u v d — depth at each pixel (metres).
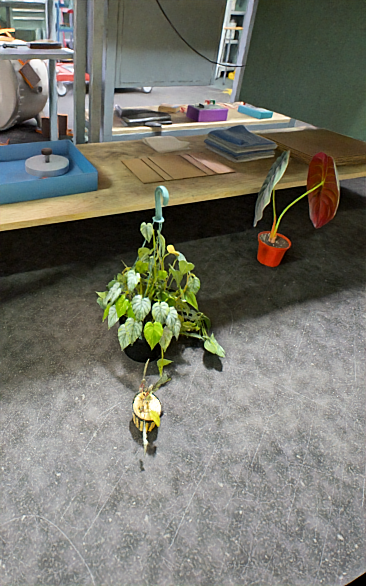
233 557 0.456
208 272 0.981
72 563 0.447
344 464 0.558
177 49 1.463
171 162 1.187
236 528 0.483
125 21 1.343
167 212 1.284
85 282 0.929
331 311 0.860
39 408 0.623
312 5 1.115
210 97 3.311
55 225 1.180
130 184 1.029
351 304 0.884
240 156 1.222
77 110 1.387
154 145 1.340
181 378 0.685
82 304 0.857
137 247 1.080
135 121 1.564
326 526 0.486
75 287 0.910
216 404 0.640
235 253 1.067
